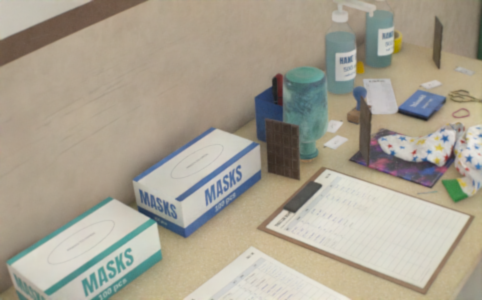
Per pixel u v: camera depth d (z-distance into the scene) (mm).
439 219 1128
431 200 1185
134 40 1141
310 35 1597
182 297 1018
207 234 1150
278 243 1116
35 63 987
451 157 1296
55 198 1095
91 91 1095
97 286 995
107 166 1175
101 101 1120
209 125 1379
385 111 1480
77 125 1091
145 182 1158
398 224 1127
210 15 1283
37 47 982
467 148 1255
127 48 1133
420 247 1070
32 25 963
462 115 1443
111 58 1110
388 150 1321
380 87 1583
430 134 1309
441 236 1089
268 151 1276
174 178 1163
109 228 1050
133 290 1038
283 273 1048
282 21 1486
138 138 1219
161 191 1131
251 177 1254
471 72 1624
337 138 1393
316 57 1649
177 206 1115
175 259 1097
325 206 1187
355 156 1325
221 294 1016
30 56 976
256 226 1160
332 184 1244
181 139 1319
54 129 1054
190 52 1268
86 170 1136
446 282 1000
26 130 1009
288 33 1518
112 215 1080
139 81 1180
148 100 1212
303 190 1220
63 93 1048
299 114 1243
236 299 1005
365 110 1260
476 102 1490
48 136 1048
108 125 1149
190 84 1294
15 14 933
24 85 982
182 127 1311
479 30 2666
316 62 1655
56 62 1019
